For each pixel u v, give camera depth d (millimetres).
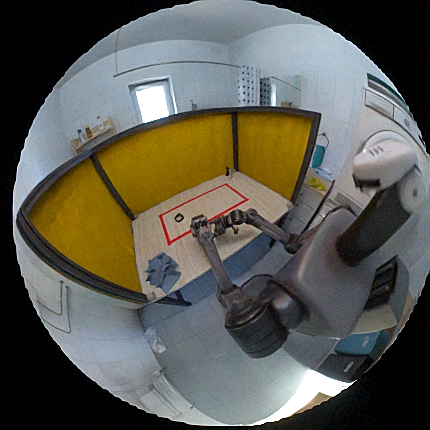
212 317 941
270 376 424
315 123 442
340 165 871
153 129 667
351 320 74
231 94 1506
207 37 532
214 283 1201
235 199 1015
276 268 1252
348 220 203
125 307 791
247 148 1081
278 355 585
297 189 786
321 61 321
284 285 172
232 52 860
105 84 468
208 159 1106
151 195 977
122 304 736
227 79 1278
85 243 284
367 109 194
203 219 512
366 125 258
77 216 282
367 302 87
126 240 672
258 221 583
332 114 658
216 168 1236
